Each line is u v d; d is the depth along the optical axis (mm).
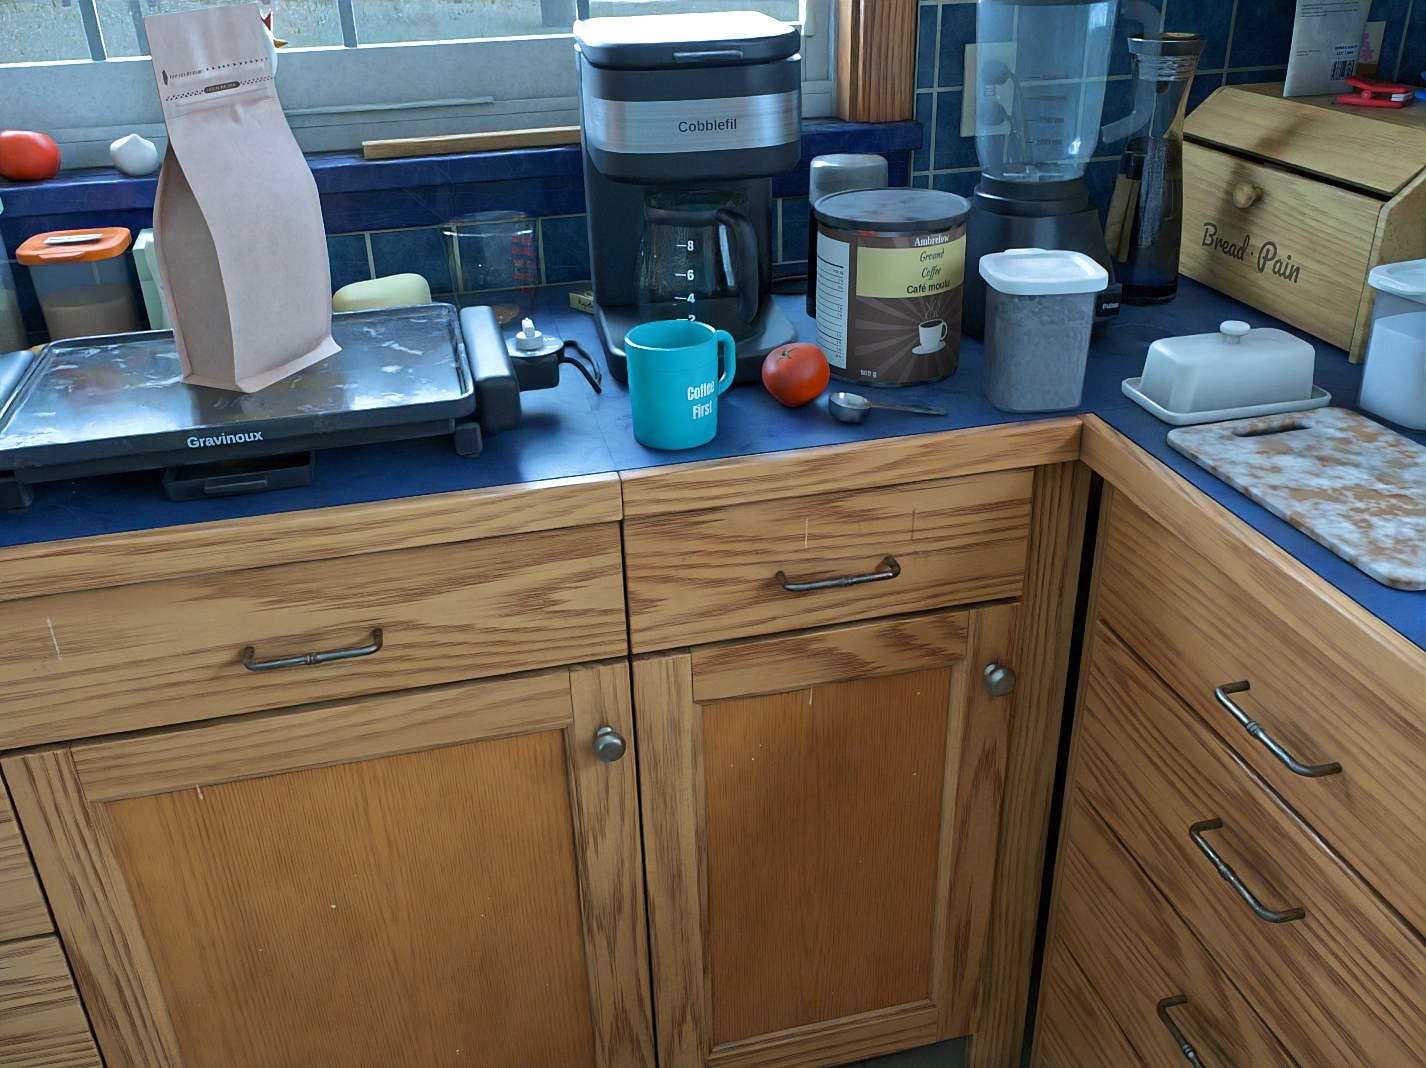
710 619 1183
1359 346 1270
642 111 1132
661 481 1091
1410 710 806
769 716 1261
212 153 1054
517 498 1066
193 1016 1257
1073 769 1360
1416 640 822
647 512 1101
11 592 999
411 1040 1339
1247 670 995
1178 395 1153
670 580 1154
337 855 1212
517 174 1505
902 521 1185
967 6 1580
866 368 1252
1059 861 1424
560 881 1291
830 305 1253
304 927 1241
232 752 1126
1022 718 1357
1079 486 1241
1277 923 1000
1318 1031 967
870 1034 1492
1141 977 1229
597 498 1084
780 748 1282
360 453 1145
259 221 1083
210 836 1170
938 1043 1659
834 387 1261
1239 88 1518
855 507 1166
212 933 1218
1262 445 1084
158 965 1220
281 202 1104
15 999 1187
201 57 1041
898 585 1216
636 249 1365
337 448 1157
